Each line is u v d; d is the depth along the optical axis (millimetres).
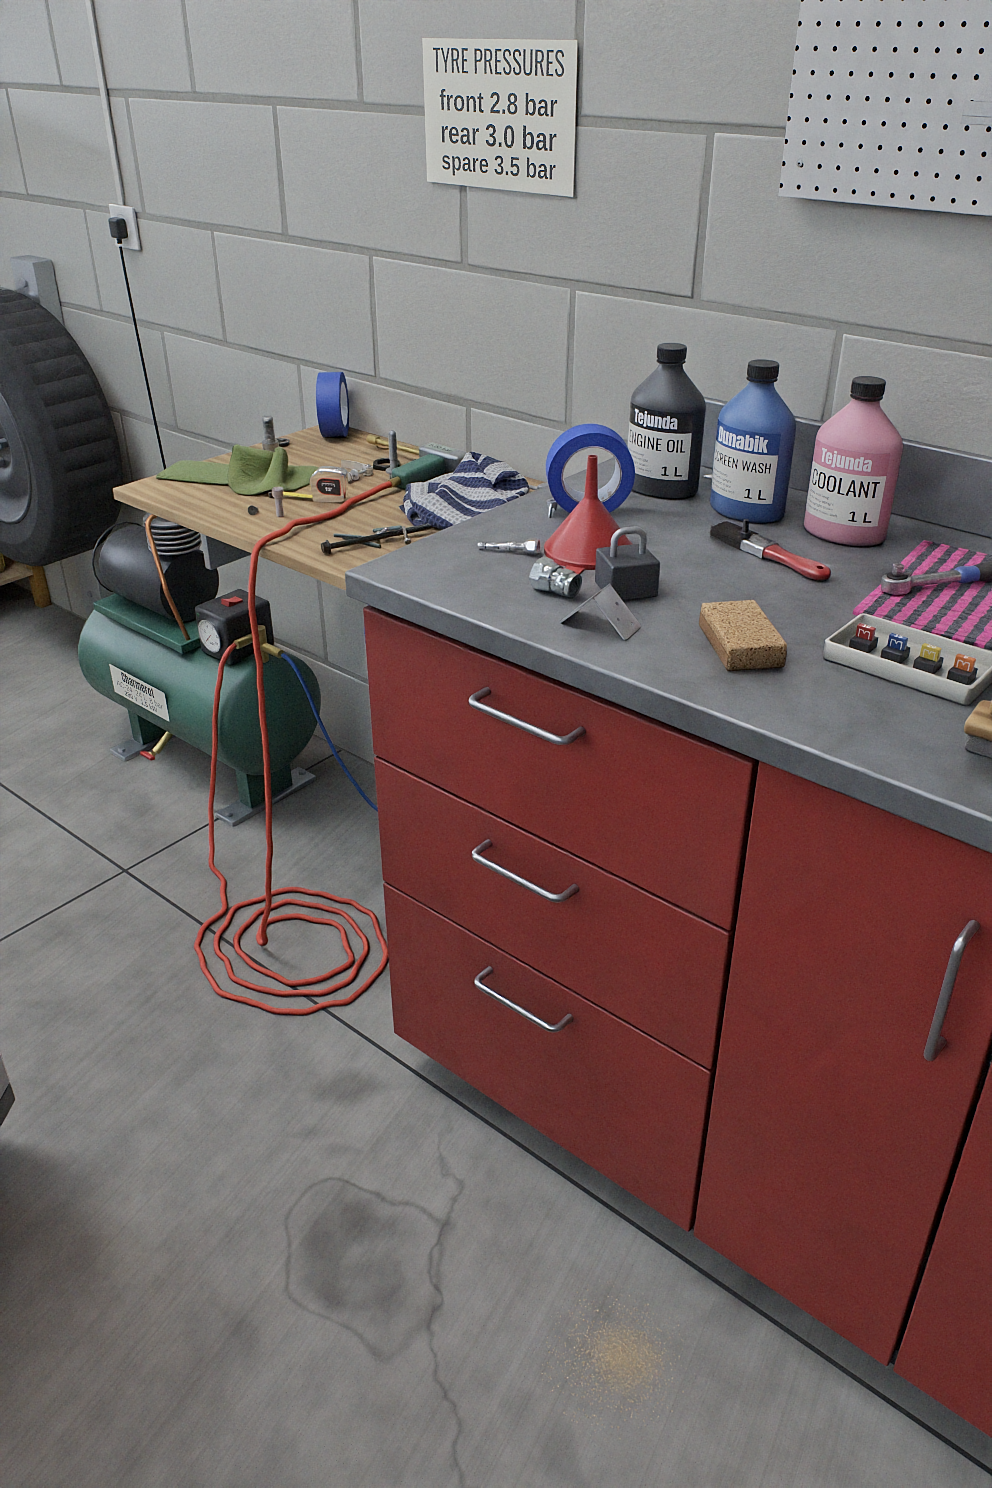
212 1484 1388
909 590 1358
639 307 1743
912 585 1360
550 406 1931
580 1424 1445
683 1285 1602
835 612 1334
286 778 2595
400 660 1462
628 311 1758
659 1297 1587
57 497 2658
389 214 1987
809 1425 1443
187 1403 1469
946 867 1061
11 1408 1464
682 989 1369
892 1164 1261
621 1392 1478
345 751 2758
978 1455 1412
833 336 1566
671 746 1221
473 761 1449
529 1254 1642
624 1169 1602
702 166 1589
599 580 1386
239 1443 1427
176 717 2435
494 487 1897
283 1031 2003
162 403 2659
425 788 1540
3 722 2880
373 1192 1730
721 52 1508
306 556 1730
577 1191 1730
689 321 1698
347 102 1948
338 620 2560
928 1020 1147
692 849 1263
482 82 1754
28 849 2442
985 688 1179
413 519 1842
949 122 1346
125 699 2565
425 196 1921
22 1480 1392
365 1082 1907
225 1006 2054
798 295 1575
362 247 2060
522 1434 1435
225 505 1910
